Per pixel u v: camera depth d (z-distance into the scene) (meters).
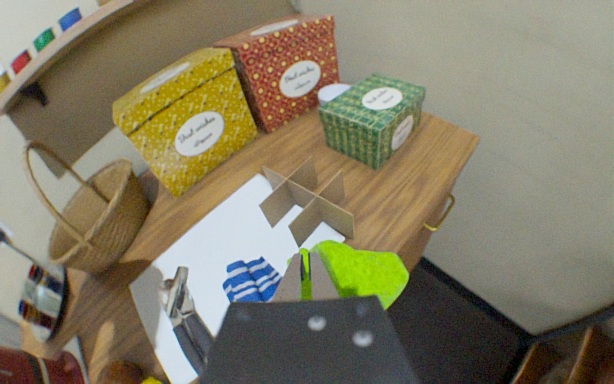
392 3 0.456
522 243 0.587
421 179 0.431
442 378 0.802
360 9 0.532
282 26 0.471
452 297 1.047
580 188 0.345
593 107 0.237
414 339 0.958
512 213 0.571
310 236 0.390
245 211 0.444
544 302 0.595
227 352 0.068
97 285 0.369
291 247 0.382
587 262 0.384
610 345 0.276
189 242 0.416
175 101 0.391
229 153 0.554
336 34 0.658
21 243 0.327
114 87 0.437
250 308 0.093
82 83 0.359
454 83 0.495
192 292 0.349
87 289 0.363
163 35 0.459
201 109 0.443
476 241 0.766
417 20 0.447
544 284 0.567
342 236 0.382
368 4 0.503
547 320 0.609
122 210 0.388
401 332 0.993
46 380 0.132
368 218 0.396
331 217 0.370
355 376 0.059
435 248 1.005
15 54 0.154
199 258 0.390
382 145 0.421
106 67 0.391
